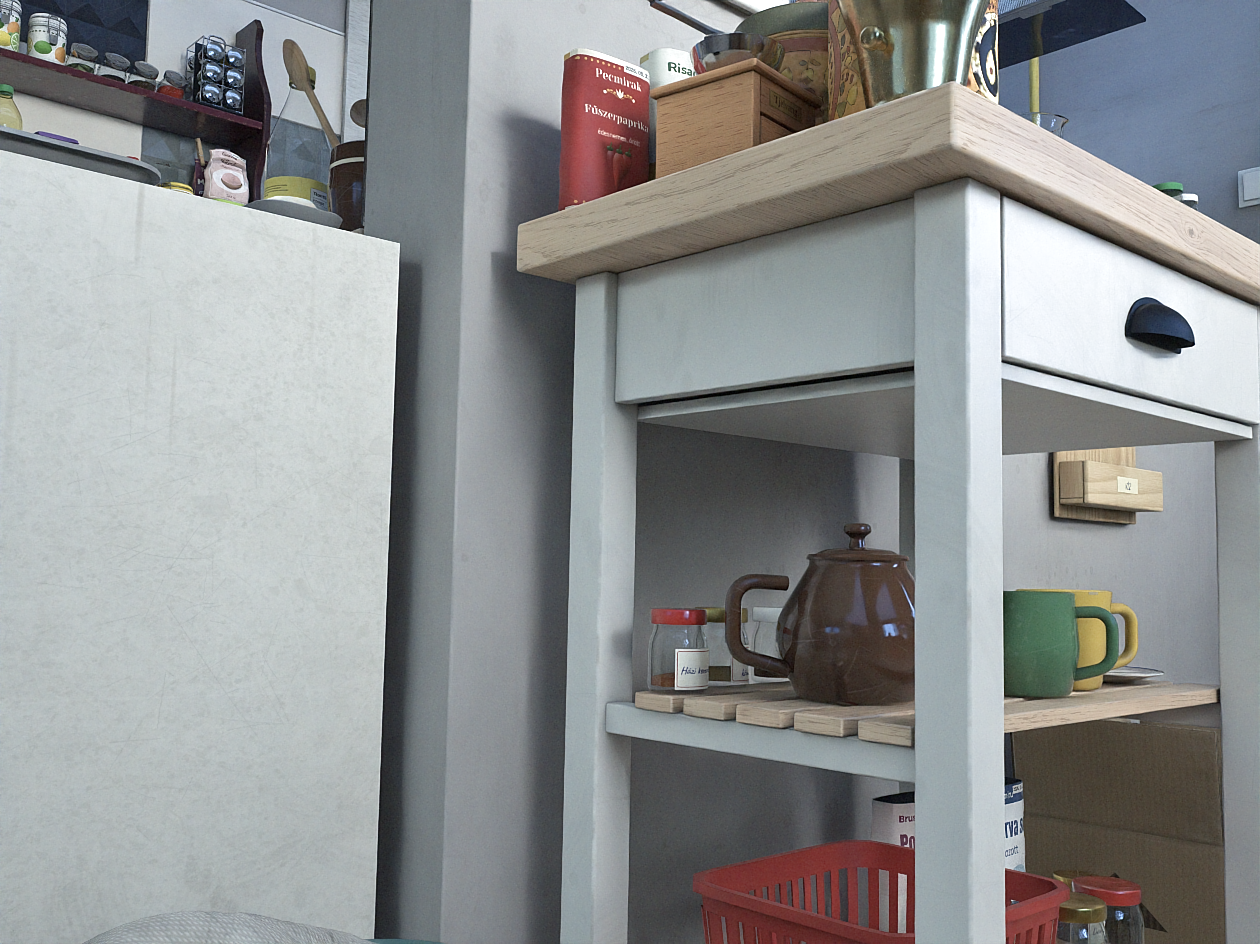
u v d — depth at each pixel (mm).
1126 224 917
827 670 932
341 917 1054
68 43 2963
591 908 1030
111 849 924
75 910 904
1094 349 917
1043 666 1014
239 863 993
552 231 1054
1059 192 846
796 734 891
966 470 790
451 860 1059
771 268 948
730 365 973
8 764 878
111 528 936
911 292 848
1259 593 1136
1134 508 1883
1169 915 1396
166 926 671
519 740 1117
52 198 919
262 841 1008
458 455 1087
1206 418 1077
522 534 1131
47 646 900
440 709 1075
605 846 1043
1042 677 1015
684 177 934
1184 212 992
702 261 1006
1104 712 1000
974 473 793
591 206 1016
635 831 1211
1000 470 816
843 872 1436
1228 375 1096
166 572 964
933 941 783
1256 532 1142
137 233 962
